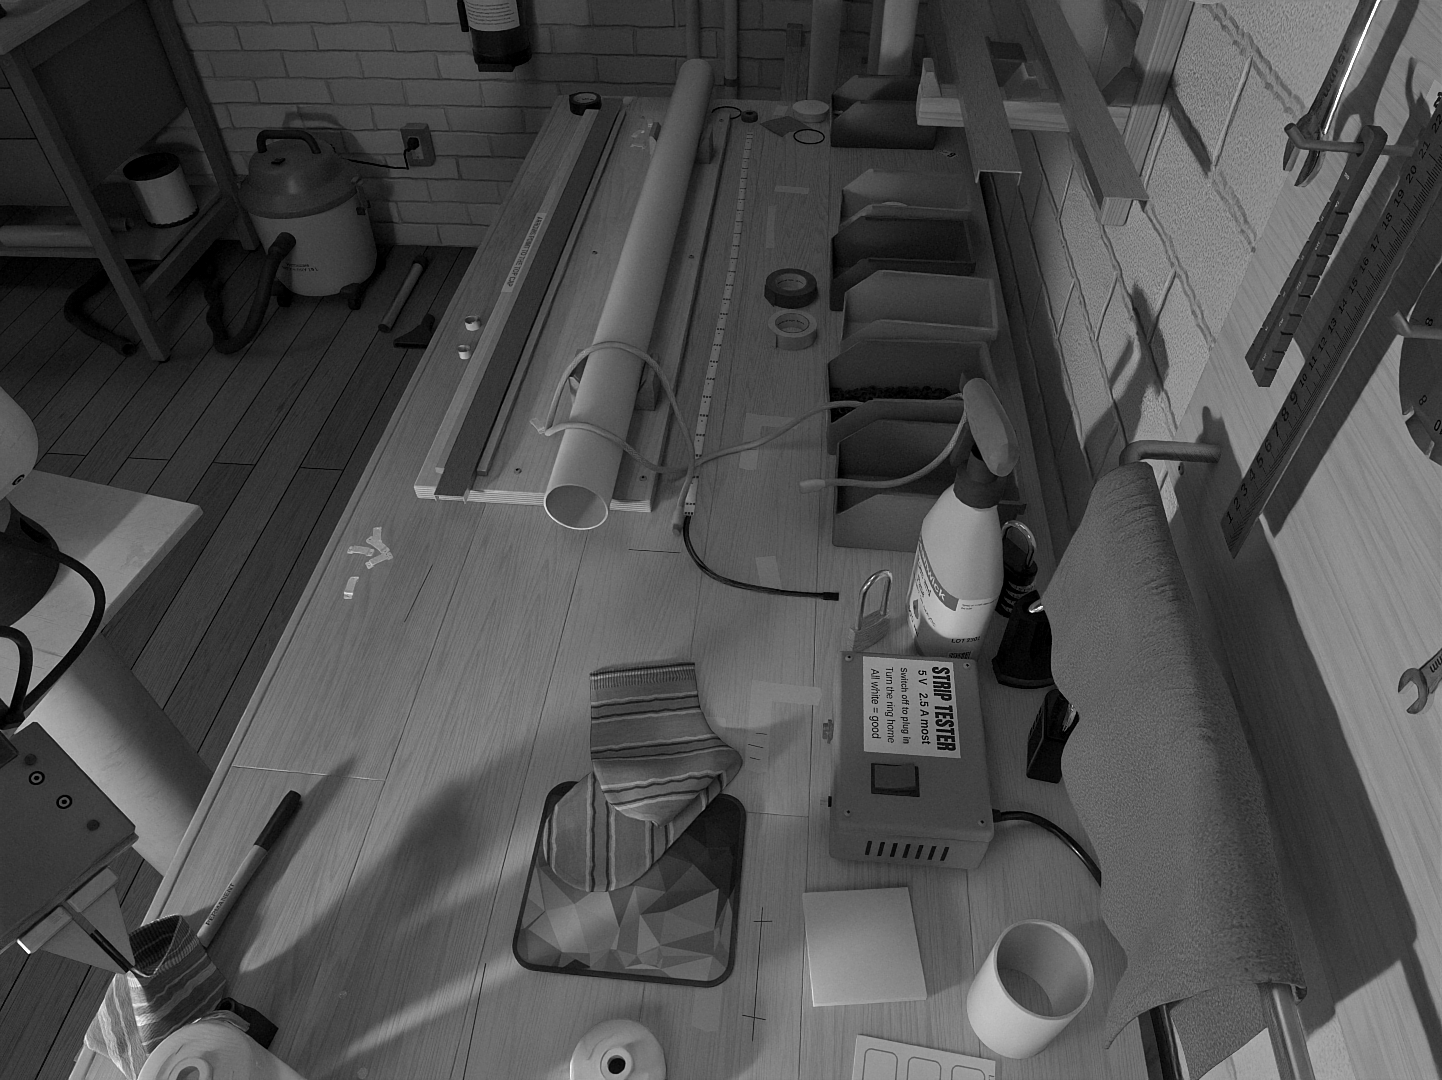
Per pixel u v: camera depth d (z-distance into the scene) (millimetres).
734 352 1119
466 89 2635
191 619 1991
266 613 2002
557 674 809
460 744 763
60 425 2430
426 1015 623
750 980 638
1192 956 384
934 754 685
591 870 685
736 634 838
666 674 806
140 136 2476
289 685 802
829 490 960
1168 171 715
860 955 642
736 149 1482
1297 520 469
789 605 860
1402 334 310
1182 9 678
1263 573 500
